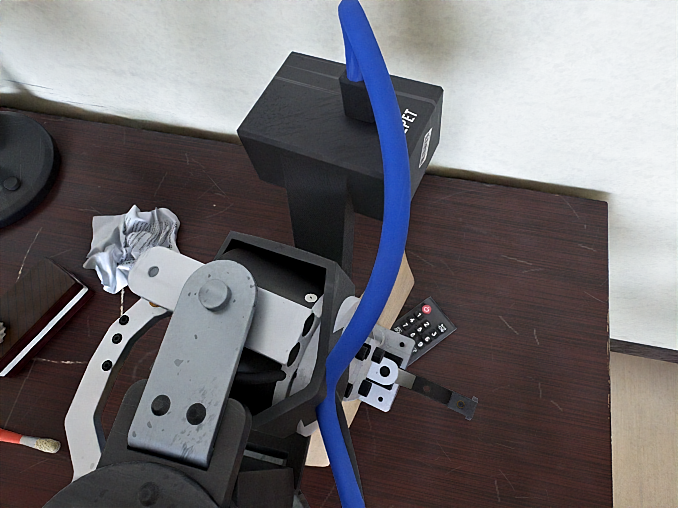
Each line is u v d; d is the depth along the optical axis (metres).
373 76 0.123
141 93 0.578
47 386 0.506
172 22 0.459
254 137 0.173
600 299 0.530
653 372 1.225
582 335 0.516
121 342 0.158
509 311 0.527
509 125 0.504
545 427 0.483
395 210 0.120
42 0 0.466
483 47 0.415
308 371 0.146
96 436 0.146
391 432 0.483
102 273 0.536
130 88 0.573
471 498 0.461
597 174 0.555
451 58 0.434
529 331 0.518
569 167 0.553
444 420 0.487
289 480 0.180
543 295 0.533
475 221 0.567
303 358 0.147
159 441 0.126
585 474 0.467
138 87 0.568
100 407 0.152
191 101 0.573
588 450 0.474
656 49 0.386
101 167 0.603
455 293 0.535
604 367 0.503
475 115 0.499
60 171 0.602
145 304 0.162
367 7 0.400
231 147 0.611
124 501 0.121
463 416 0.488
